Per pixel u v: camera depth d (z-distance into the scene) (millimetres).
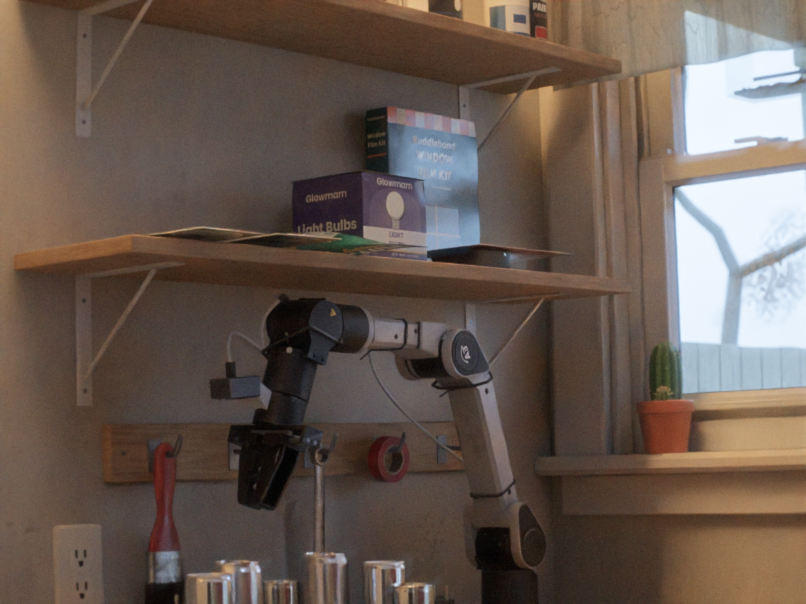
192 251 1885
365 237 2170
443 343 2194
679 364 2516
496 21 2439
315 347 2010
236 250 1932
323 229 2210
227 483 2187
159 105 2151
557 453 2642
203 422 2166
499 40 2305
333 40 2270
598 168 2634
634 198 2645
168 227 2148
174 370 2138
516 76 2508
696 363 6061
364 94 2427
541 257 2428
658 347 2525
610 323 2620
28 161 1997
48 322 2002
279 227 2288
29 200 1995
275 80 2303
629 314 2643
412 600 1973
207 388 2175
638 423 2621
